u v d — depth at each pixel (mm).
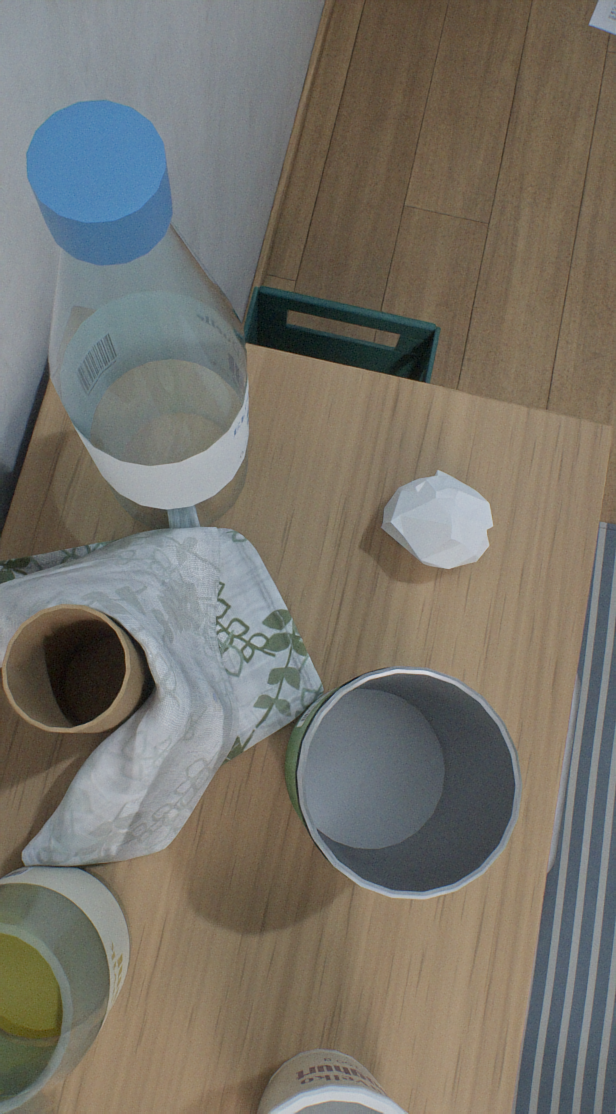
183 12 580
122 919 355
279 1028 365
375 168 1435
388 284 1389
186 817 379
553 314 1383
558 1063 1142
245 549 405
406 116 1458
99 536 410
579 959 1170
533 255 1406
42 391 471
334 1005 368
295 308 1107
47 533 410
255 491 417
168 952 371
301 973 370
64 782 385
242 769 388
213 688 369
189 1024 365
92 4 415
